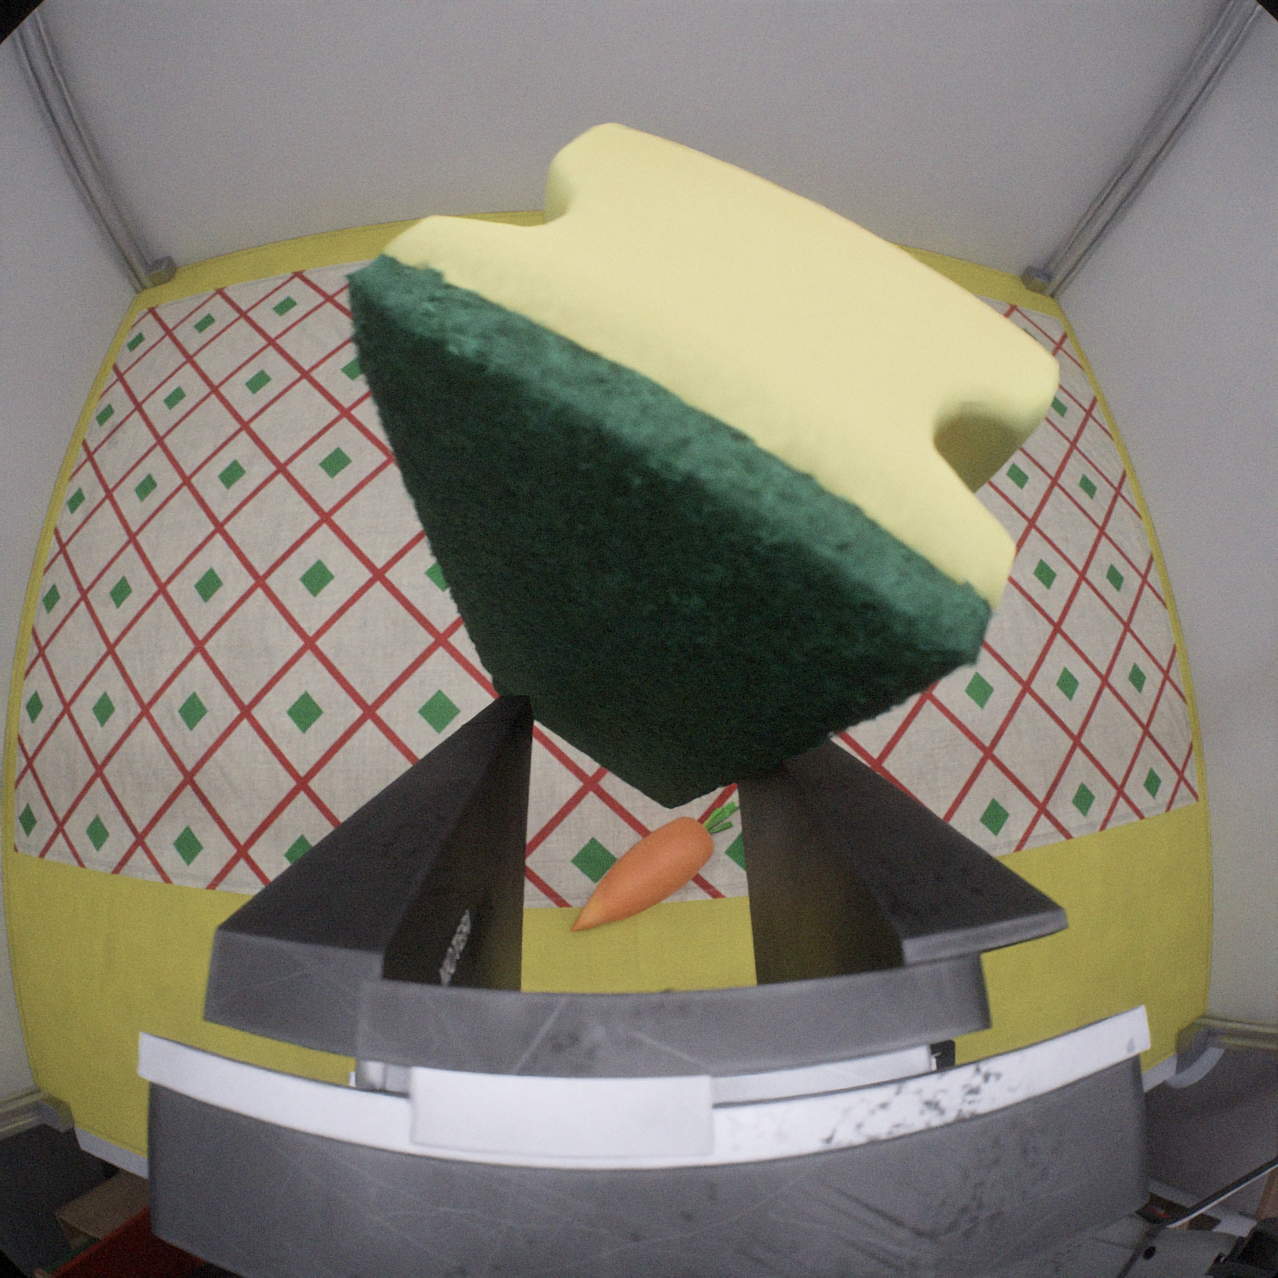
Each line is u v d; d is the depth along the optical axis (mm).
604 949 421
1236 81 231
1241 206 326
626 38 405
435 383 51
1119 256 545
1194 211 397
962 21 341
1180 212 418
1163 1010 432
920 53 394
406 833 73
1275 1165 103
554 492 57
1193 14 198
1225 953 431
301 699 445
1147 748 507
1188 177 382
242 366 524
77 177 343
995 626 522
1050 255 640
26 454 411
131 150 368
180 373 517
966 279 666
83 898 370
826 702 60
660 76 452
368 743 442
